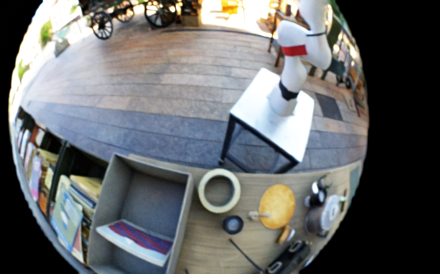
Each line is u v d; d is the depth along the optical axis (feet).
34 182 1.158
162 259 0.548
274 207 0.888
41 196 1.141
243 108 2.049
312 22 0.788
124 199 1.055
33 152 1.786
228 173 1.071
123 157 0.929
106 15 8.944
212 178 1.132
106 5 7.577
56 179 1.483
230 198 1.021
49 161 1.772
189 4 7.934
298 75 1.348
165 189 1.113
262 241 0.745
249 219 0.889
